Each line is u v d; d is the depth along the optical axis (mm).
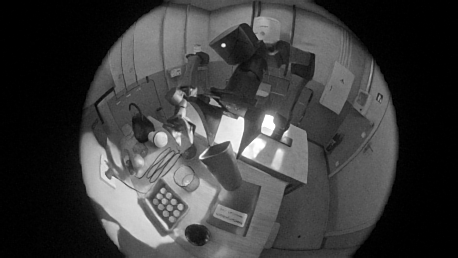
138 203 192
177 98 302
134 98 695
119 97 427
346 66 477
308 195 1054
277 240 670
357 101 616
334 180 1030
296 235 675
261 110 99
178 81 1304
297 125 1737
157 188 277
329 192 1028
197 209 277
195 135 533
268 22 498
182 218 230
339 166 1023
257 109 100
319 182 1186
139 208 172
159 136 400
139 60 434
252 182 372
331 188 1021
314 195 1041
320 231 613
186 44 879
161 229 178
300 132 576
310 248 465
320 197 1001
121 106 529
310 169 1371
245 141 154
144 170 333
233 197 316
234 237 220
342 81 676
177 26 476
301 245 547
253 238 218
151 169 348
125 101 566
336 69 623
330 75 794
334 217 605
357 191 432
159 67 816
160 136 405
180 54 983
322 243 440
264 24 542
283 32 705
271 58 123
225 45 82
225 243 201
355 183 529
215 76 1863
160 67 832
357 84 504
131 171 267
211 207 290
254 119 102
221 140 470
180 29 572
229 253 173
